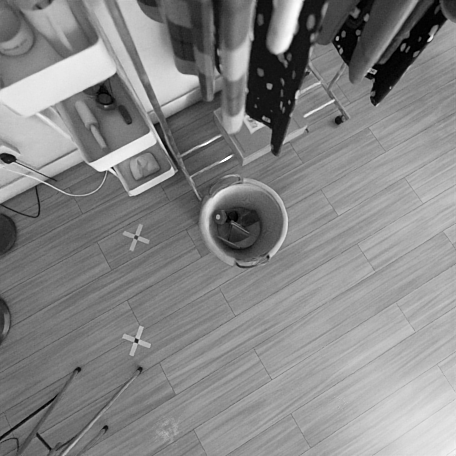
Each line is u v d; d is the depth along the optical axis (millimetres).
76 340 1121
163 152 1081
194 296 1152
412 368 1111
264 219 1124
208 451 1058
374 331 1133
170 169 1070
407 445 1065
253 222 1097
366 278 1168
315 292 1157
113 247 1183
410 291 1160
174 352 1115
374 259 1181
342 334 1130
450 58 1342
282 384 1098
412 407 1087
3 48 493
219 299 1150
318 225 1204
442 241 1195
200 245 1187
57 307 1141
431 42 1356
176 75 1069
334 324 1137
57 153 1120
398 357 1117
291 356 1115
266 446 1062
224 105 389
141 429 1069
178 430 1069
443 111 1296
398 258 1182
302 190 1229
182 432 1068
